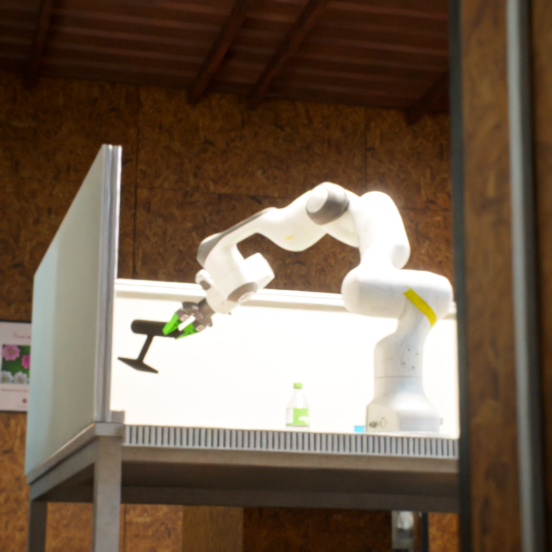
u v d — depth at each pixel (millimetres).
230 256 3636
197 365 4146
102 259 2846
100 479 2762
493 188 1152
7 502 6688
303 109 7488
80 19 6495
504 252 1121
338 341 4282
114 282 2842
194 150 7290
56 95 7173
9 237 6959
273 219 3543
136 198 7159
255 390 4178
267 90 7126
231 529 4353
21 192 7021
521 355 1047
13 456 6739
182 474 3594
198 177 7264
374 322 4327
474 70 1210
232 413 4144
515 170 1080
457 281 1217
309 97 7452
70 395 3118
